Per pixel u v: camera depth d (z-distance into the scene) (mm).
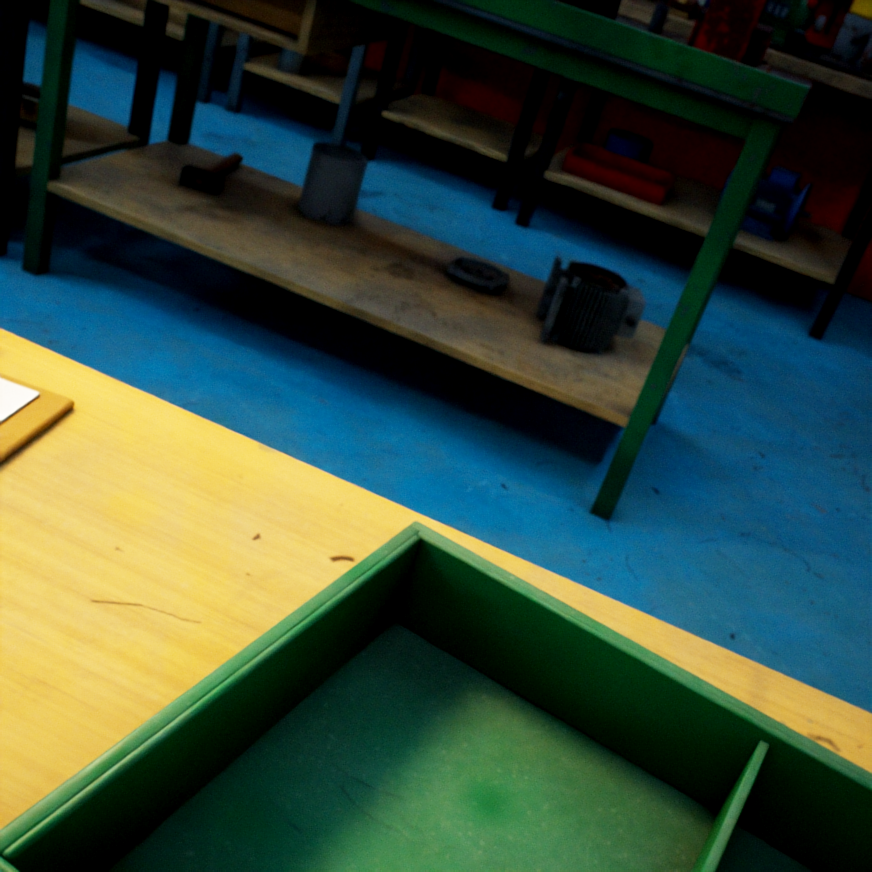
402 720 330
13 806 273
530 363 2165
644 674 328
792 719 388
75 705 306
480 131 3896
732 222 1869
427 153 4148
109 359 2183
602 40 1814
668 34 2296
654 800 329
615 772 335
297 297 2687
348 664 344
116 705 310
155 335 2321
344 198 2519
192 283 2593
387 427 2250
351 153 2580
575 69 1871
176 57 4373
